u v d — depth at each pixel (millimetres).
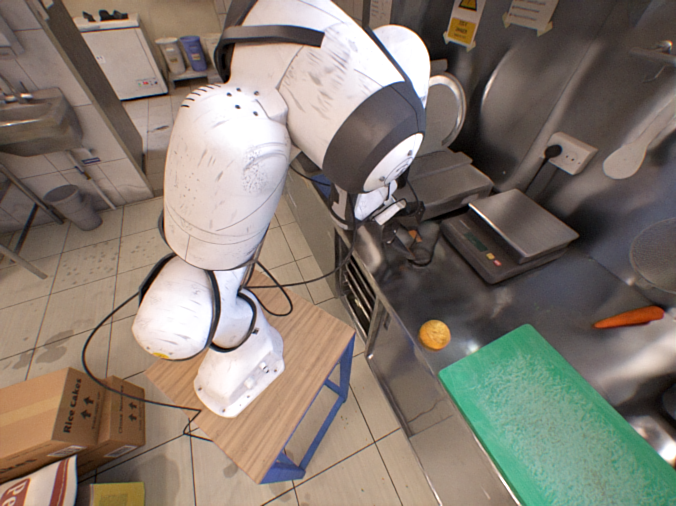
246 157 204
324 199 1060
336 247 1237
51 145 1679
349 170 216
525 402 586
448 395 609
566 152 804
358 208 583
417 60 271
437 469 918
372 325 1075
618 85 683
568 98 787
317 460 1216
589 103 747
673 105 559
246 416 590
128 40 3399
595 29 689
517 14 836
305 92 207
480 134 1091
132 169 2204
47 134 1572
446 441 776
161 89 3874
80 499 893
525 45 845
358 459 1217
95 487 927
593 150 759
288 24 205
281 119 223
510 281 806
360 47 203
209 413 594
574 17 719
